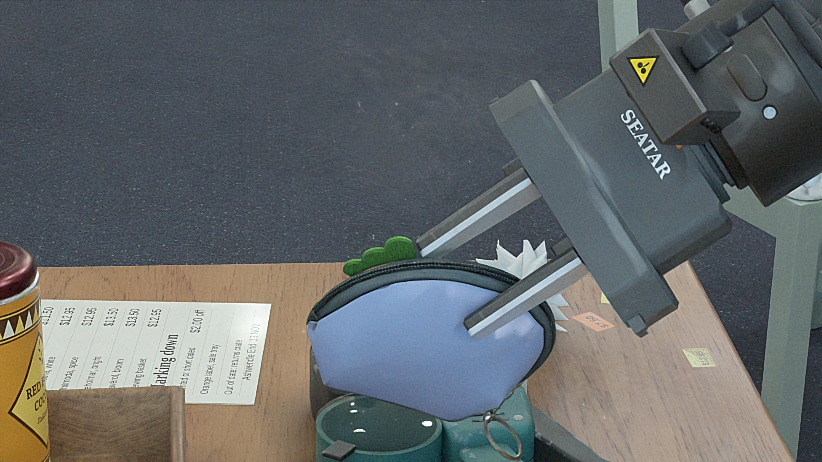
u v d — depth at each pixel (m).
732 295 3.247
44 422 1.012
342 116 4.041
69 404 1.065
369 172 3.745
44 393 1.009
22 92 4.148
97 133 3.921
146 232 3.454
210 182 3.683
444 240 0.879
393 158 3.818
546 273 0.862
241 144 3.876
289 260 3.350
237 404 1.150
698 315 1.276
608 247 0.845
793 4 0.759
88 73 4.274
